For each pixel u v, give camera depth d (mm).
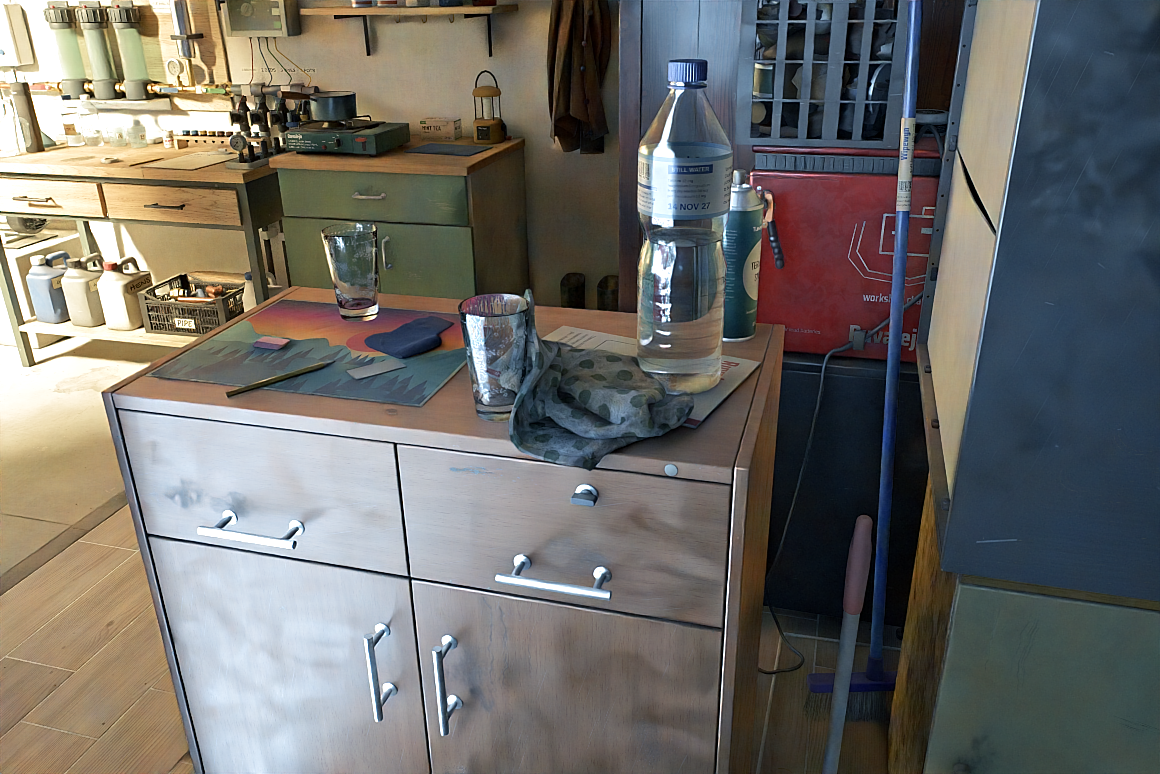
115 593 2349
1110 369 1009
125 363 3759
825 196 1791
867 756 1823
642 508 1007
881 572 1832
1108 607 1129
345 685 1249
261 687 1298
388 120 3530
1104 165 933
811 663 2070
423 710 1227
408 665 1201
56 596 2342
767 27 1719
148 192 3232
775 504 2064
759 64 1813
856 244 1810
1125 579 1099
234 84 3551
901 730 1631
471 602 1128
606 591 1019
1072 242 969
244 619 1252
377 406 1105
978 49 1479
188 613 1279
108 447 3085
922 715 1381
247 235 3199
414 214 3047
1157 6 869
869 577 2071
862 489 1991
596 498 1006
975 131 1405
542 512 1046
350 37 3441
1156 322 977
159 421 1152
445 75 3399
